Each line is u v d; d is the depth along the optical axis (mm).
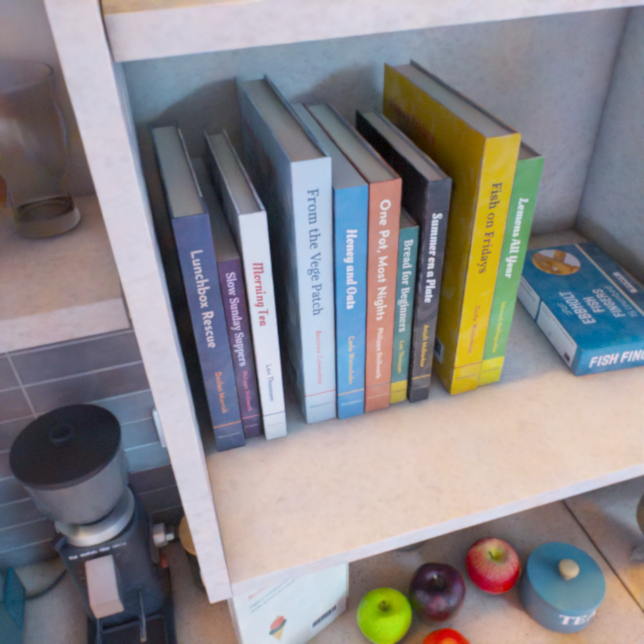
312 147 470
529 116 757
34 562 989
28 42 574
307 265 497
